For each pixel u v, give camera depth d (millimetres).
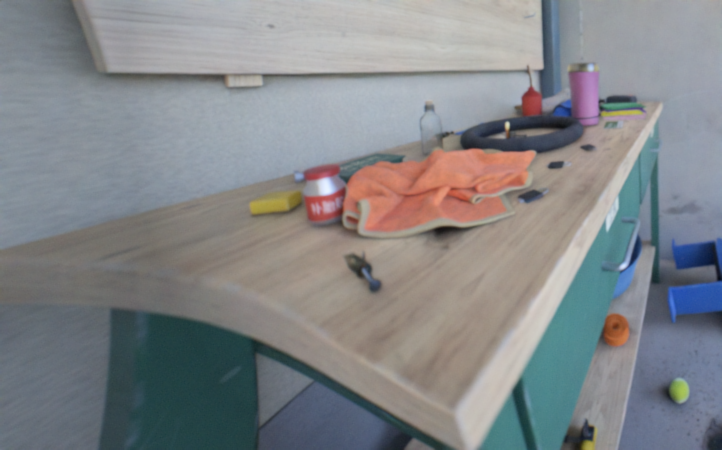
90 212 248
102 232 203
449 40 759
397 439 487
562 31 1458
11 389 243
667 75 1360
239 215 214
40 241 203
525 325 155
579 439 473
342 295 145
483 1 903
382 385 105
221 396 240
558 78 1375
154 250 174
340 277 160
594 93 738
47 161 239
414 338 127
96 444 265
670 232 1400
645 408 699
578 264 245
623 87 1407
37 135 237
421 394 99
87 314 252
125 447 216
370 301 146
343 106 497
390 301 150
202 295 144
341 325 123
